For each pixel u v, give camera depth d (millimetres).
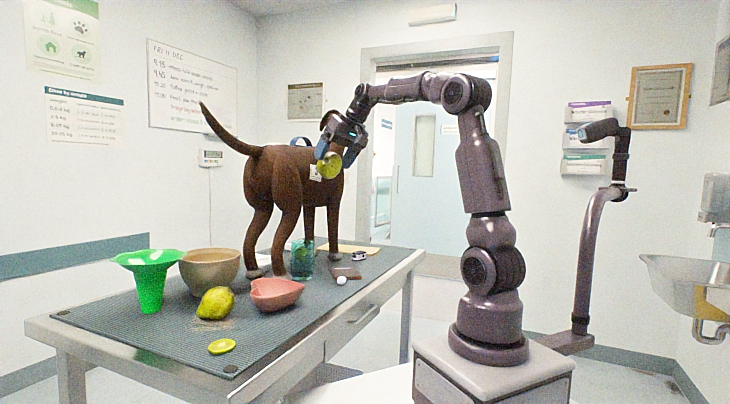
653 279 1579
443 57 3962
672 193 2194
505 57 2507
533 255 2537
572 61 2353
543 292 2529
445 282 3987
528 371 565
